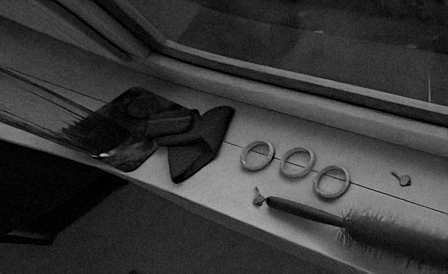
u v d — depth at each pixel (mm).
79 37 691
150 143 674
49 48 804
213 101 705
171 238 1592
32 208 1554
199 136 640
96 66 783
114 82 761
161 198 1704
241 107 684
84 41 697
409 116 534
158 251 1571
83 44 713
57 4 654
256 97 641
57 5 654
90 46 706
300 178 587
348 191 561
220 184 607
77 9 645
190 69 674
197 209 1152
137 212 1686
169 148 649
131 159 661
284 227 550
